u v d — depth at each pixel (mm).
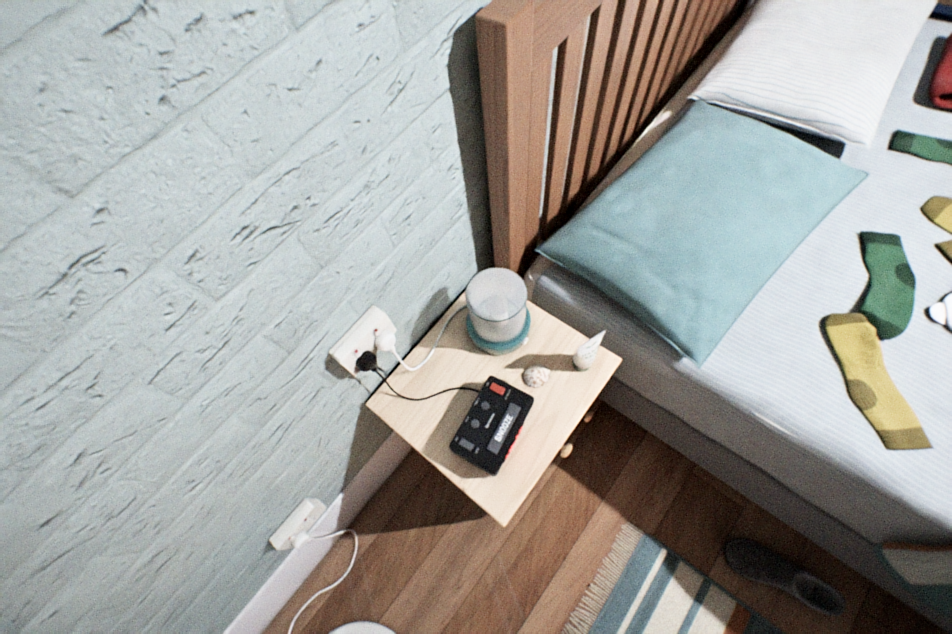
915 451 717
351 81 447
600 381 845
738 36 1088
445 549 1247
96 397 417
